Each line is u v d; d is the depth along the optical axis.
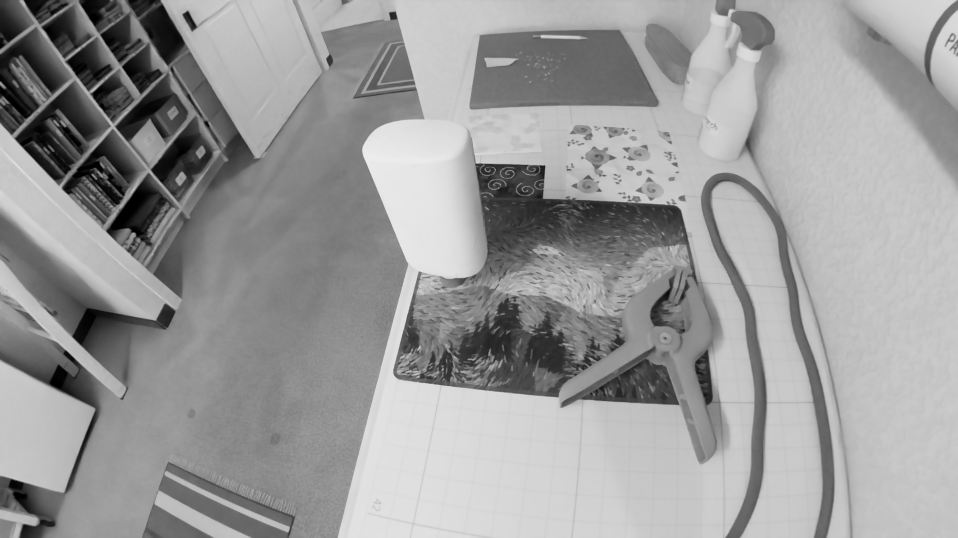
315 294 1.694
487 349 0.436
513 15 0.873
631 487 0.322
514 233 0.519
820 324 0.354
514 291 0.470
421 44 0.998
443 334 0.459
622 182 0.533
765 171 0.489
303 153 2.365
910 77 0.177
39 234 1.199
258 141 2.407
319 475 1.247
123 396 1.609
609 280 0.448
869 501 0.217
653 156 0.549
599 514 0.316
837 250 0.325
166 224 2.143
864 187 0.271
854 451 0.259
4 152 0.943
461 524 0.341
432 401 0.420
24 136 1.452
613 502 0.319
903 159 0.208
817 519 0.242
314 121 2.577
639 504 0.311
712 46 0.520
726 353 0.365
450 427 0.399
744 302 0.380
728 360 0.360
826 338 0.340
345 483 1.215
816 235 0.367
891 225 0.234
